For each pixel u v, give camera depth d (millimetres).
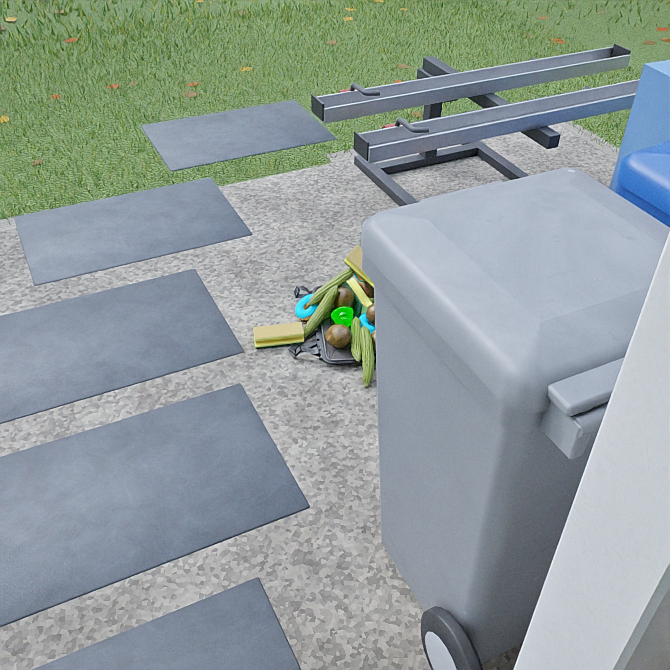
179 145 3384
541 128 2554
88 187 3080
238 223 2878
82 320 2399
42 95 3800
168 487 1890
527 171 3280
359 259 2352
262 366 2257
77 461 1949
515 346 996
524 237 1190
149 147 3376
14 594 1652
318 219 2924
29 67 4091
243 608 1640
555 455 1116
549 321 1025
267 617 1625
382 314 1320
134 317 2417
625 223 1231
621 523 622
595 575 676
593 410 956
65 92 3837
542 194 1300
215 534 1786
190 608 1636
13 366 2223
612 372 985
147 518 1816
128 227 2837
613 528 634
